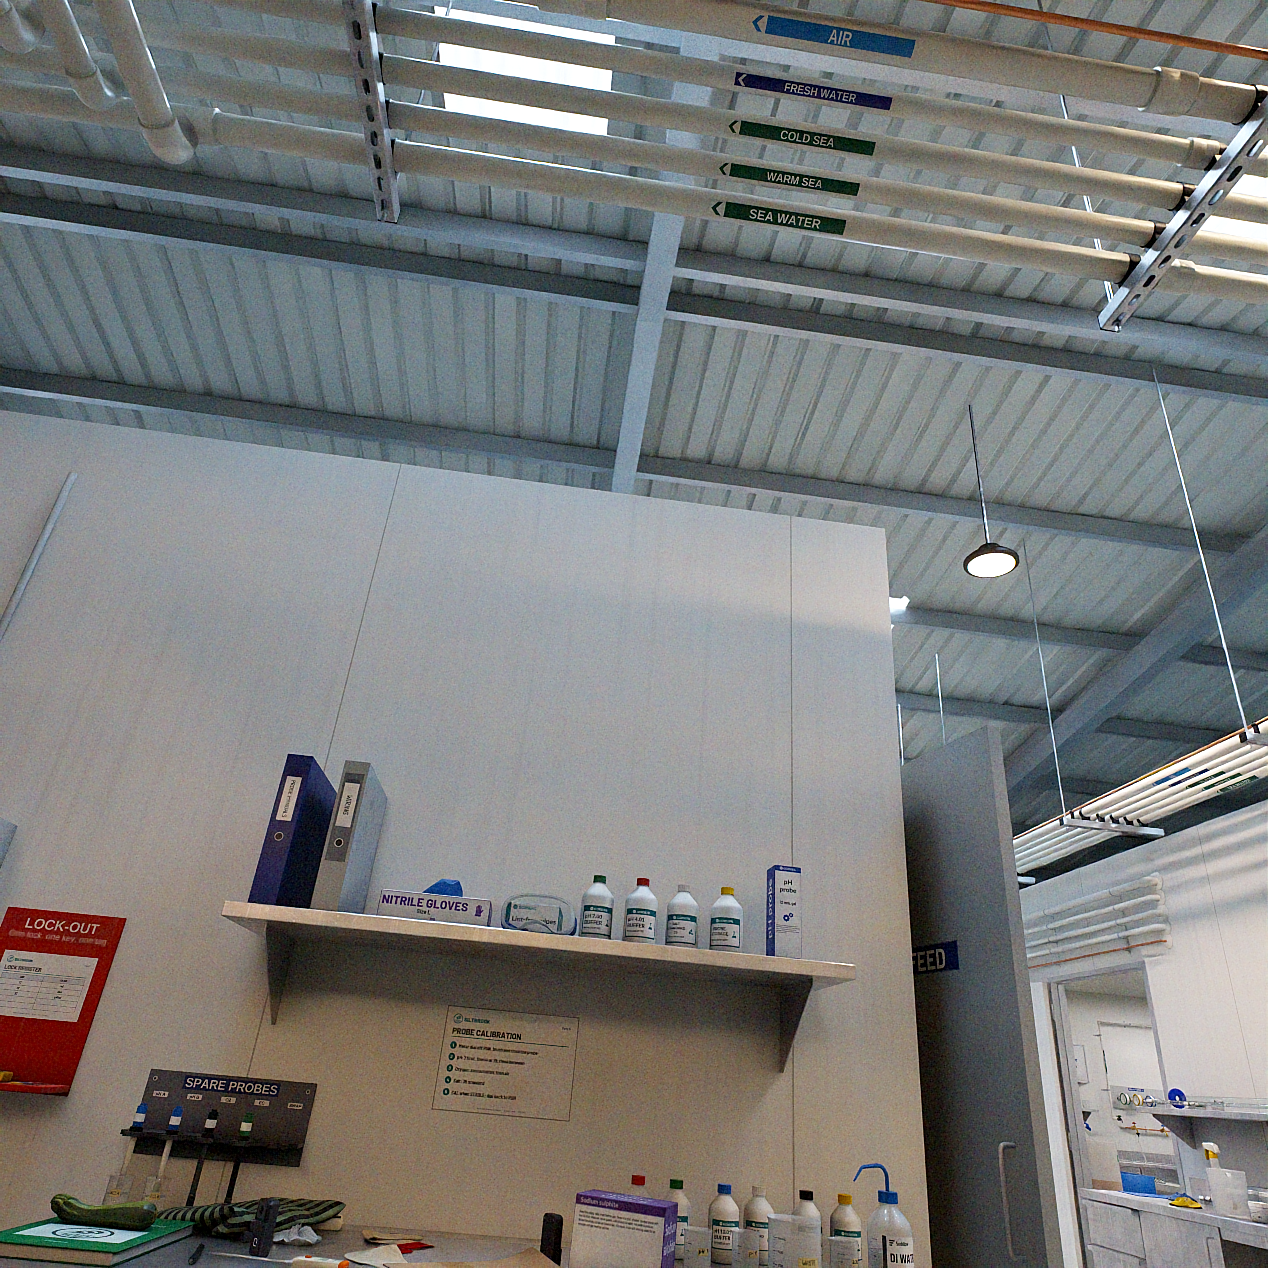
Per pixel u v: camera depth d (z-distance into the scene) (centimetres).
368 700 228.5
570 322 526.1
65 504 244.4
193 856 206.4
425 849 213.0
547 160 431.7
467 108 408.7
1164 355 518.6
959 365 533.7
